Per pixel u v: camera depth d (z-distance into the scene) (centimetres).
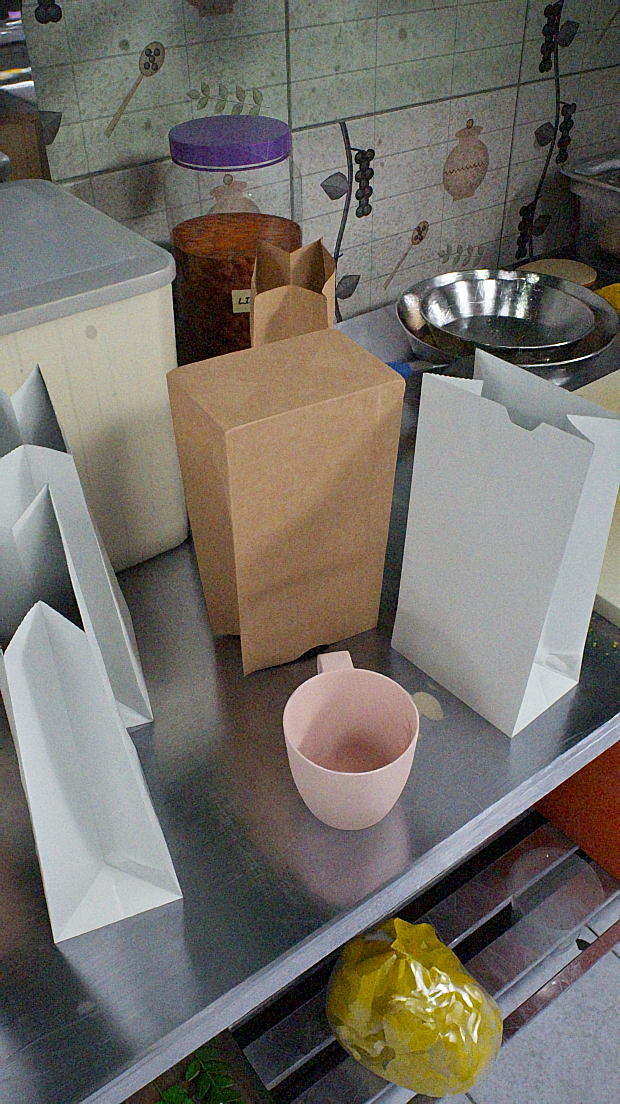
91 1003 50.9
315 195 109.3
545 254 136.8
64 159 88.9
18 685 41.4
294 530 61.4
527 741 64.9
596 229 127.0
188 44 90.2
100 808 51.4
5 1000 51.1
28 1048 49.0
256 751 64.8
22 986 51.8
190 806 61.3
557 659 66.7
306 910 55.2
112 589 63.9
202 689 69.6
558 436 52.5
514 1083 124.6
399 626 71.0
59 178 89.6
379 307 125.7
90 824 51.8
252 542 60.3
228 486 55.9
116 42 85.9
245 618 65.6
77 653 42.2
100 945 53.7
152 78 89.9
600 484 56.3
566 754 64.1
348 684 61.0
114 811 51.2
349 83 103.9
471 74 113.8
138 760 63.7
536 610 58.9
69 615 54.1
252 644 67.8
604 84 129.2
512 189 129.2
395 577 79.3
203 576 69.7
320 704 61.4
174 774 63.4
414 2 103.2
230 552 66.6
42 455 52.8
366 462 60.4
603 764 122.6
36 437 60.9
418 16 104.6
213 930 54.3
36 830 46.9
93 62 85.6
